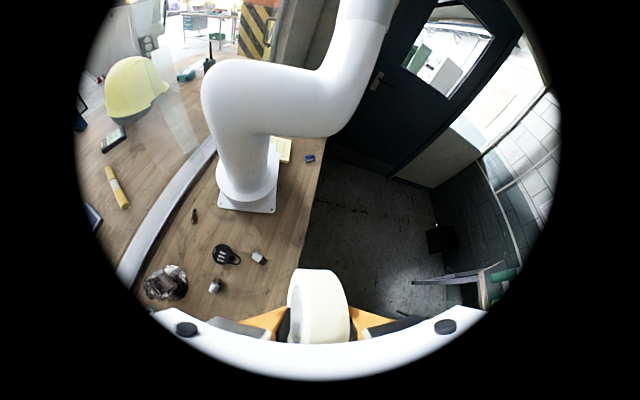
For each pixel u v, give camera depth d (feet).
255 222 0.840
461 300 1.820
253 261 0.663
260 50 4.518
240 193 0.726
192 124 1.150
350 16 0.357
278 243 0.795
